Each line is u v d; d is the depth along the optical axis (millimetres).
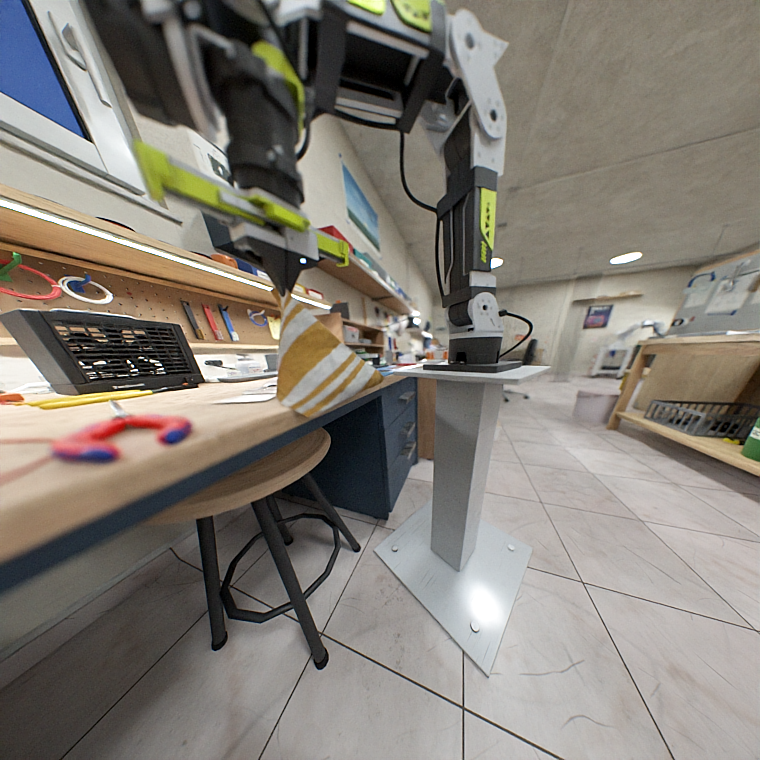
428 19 176
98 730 334
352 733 325
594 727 324
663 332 3307
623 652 402
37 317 261
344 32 164
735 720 326
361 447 622
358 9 158
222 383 435
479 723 330
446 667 390
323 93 200
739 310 1268
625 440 1308
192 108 152
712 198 1867
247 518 766
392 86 220
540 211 1974
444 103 246
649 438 1326
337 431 628
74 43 393
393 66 209
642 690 357
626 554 591
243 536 689
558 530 676
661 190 1752
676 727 322
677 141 1334
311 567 581
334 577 554
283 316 243
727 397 1288
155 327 364
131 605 504
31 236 342
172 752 314
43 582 417
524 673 380
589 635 427
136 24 125
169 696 366
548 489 874
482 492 502
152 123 505
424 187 1645
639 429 1473
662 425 1156
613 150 1382
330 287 1206
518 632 435
